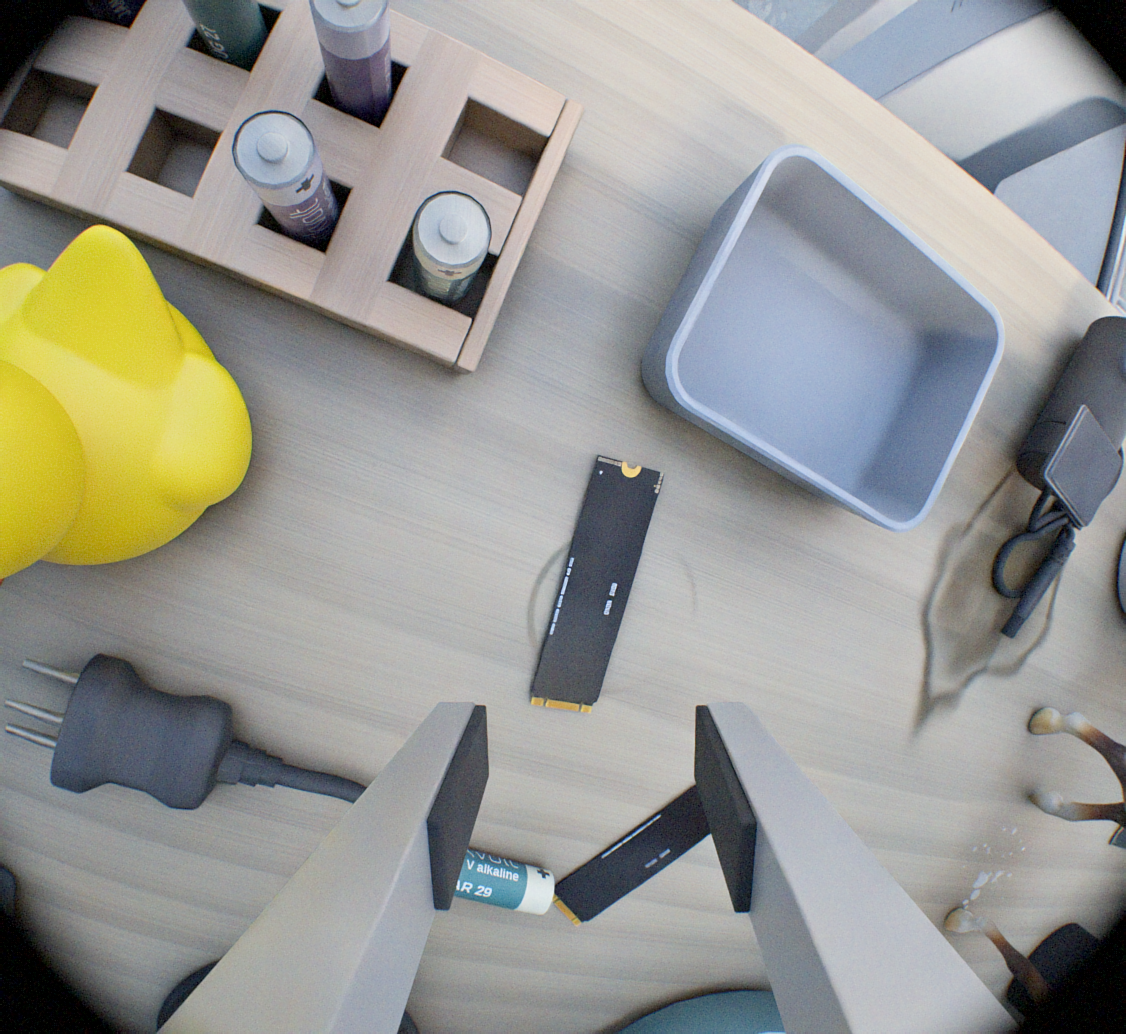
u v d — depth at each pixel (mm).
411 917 62
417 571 172
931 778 236
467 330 145
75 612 152
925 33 769
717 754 83
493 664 182
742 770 78
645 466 184
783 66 174
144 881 167
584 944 208
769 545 199
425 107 134
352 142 131
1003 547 222
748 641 203
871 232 160
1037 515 213
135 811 163
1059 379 220
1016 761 249
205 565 158
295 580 165
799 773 76
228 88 123
